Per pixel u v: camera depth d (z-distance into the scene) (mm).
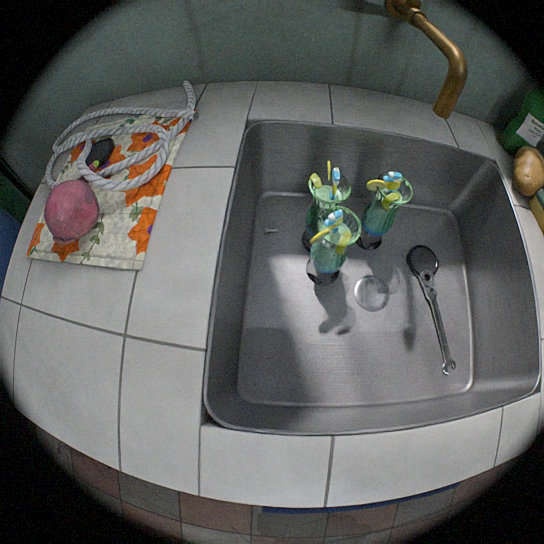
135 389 208
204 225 274
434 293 403
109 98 384
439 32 157
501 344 302
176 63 340
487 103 336
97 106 380
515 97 296
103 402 199
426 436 192
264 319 402
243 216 360
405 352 381
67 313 232
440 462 179
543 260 263
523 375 235
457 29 228
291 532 668
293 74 370
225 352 288
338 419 255
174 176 299
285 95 361
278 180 456
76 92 347
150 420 197
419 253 438
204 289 248
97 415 193
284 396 358
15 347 207
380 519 678
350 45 307
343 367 375
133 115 355
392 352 382
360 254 443
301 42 312
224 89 371
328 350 385
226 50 326
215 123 336
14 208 629
